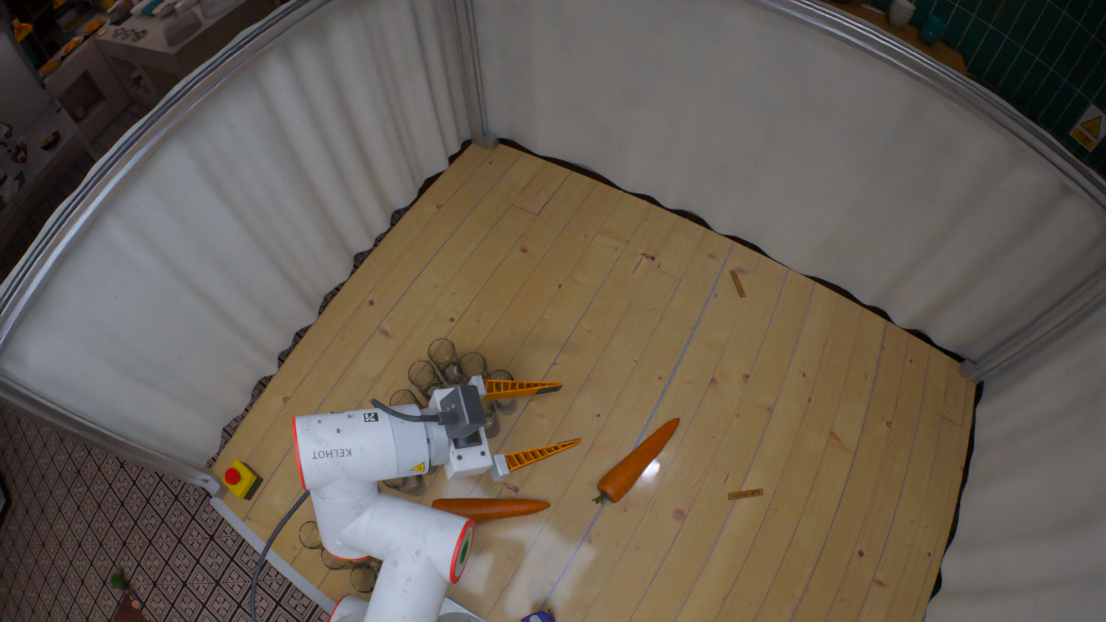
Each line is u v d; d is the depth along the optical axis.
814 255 1.187
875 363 1.135
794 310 1.212
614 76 1.105
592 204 1.375
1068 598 0.420
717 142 1.115
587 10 0.981
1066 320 0.736
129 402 0.730
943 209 0.852
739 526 0.961
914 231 0.951
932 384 1.099
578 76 1.163
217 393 0.974
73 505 1.683
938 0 0.967
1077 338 0.706
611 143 1.297
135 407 0.747
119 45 2.437
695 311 1.212
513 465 0.552
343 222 1.185
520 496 1.004
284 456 1.032
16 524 1.547
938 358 1.135
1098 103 0.778
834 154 0.930
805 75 0.828
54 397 0.551
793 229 1.166
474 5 1.085
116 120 3.308
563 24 1.035
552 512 0.988
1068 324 0.761
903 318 1.156
